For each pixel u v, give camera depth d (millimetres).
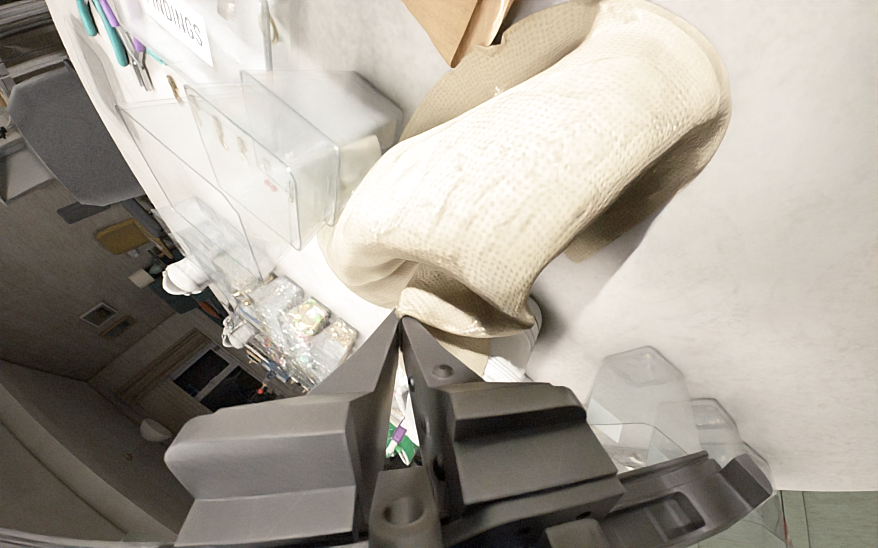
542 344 242
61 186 2074
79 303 2894
